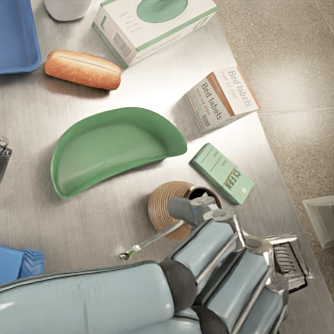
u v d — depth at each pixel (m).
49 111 0.555
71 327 0.102
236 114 0.512
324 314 0.512
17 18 0.618
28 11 0.592
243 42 1.977
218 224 0.137
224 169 0.565
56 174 0.508
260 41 2.013
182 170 0.563
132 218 0.510
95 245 0.482
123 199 0.519
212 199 0.169
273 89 1.871
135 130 0.572
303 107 1.862
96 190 0.516
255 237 0.157
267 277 0.138
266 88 1.862
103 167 0.531
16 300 0.108
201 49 0.689
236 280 0.131
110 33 0.607
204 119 0.584
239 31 2.010
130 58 0.592
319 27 2.191
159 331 0.105
